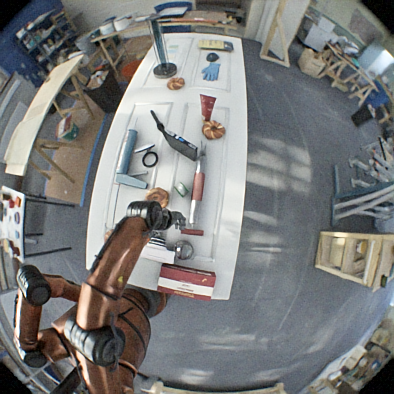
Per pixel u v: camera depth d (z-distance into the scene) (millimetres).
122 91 1650
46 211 1438
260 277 1326
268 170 1471
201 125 726
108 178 695
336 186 1401
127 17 819
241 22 2007
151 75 789
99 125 1578
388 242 470
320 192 1433
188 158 702
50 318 1190
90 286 177
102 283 192
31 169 1534
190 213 638
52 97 826
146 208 317
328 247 1247
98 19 1185
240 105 744
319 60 1341
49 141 979
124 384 162
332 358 937
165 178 691
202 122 729
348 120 1597
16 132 769
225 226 659
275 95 1616
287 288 1295
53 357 133
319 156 1494
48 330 212
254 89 1626
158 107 747
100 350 121
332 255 1181
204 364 1152
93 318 152
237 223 660
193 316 1276
